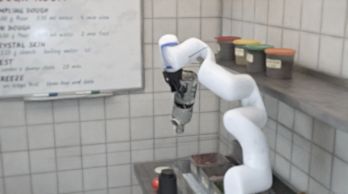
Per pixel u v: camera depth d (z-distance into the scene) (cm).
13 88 249.6
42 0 243.1
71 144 268.6
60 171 270.7
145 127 279.7
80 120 266.8
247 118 140.1
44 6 244.1
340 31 164.3
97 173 277.8
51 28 247.9
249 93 150.0
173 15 267.9
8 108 253.2
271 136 222.5
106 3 253.2
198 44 163.1
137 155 282.6
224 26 272.7
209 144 295.4
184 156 292.3
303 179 195.9
